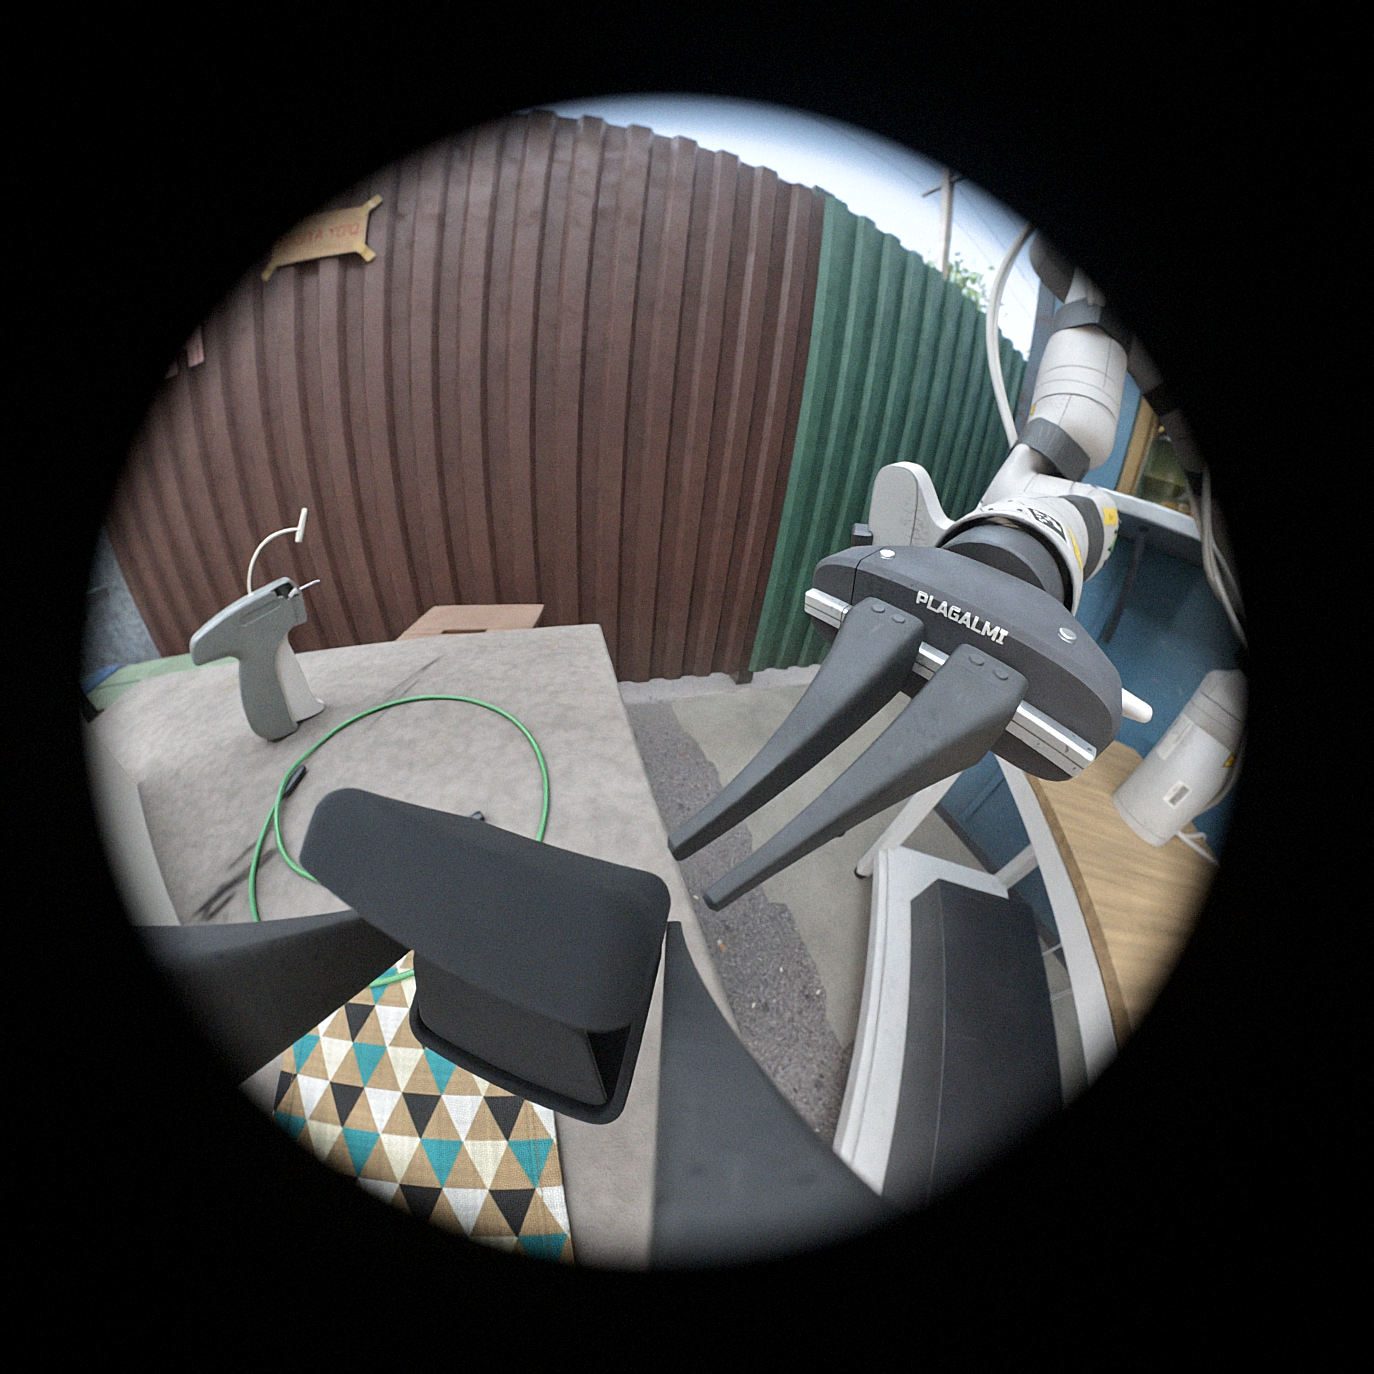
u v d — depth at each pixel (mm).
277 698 210
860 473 1019
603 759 260
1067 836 205
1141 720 59
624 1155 71
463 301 489
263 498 544
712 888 63
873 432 955
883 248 561
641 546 989
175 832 118
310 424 519
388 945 54
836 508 1095
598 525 925
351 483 634
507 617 770
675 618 1156
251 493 530
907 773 66
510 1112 77
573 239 465
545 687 332
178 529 448
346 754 224
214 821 139
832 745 92
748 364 748
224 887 110
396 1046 87
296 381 437
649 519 945
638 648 1180
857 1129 239
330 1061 70
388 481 669
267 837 148
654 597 1091
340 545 714
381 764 224
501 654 378
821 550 1159
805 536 1129
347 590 784
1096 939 128
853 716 89
